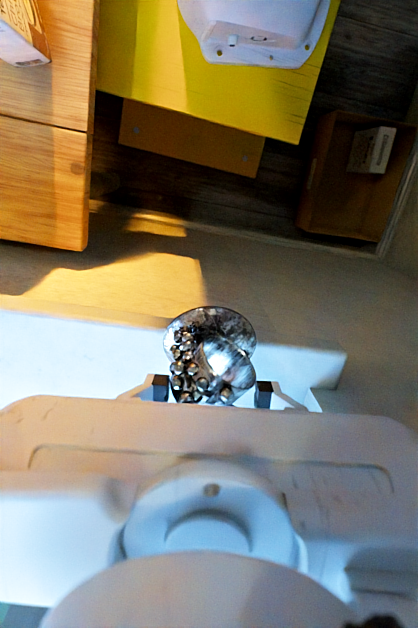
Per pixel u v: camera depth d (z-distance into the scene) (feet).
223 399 0.653
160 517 0.402
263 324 1.494
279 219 4.048
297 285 2.222
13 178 1.508
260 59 1.740
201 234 3.372
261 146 3.702
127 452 0.480
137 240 2.590
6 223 1.577
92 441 0.486
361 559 0.380
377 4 3.332
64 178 1.522
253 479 0.392
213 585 0.233
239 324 0.802
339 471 0.472
